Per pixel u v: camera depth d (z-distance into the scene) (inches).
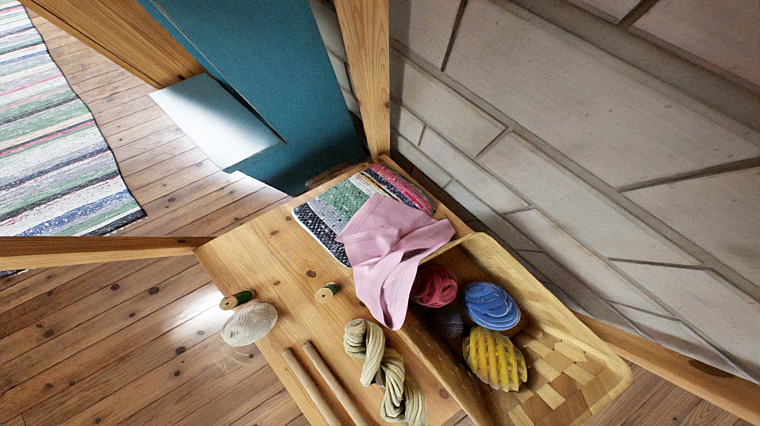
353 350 9.24
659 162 4.41
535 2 4.08
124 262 18.98
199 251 12.34
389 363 9.37
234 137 12.77
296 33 8.26
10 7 30.52
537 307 9.46
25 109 24.38
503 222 11.86
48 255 7.05
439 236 12.27
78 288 18.23
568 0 3.67
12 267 6.71
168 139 23.38
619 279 8.17
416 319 9.61
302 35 8.45
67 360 16.48
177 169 22.15
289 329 11.04
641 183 5.11
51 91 25.31
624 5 3.24
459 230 12.87
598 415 15.60
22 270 18.60
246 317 9.32
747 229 4.15
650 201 5.11
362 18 5.48
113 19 11.61
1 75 26.11
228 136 12.79
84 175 21.62
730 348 6.66
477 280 11.77
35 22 29.75
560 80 4.62
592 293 10.57
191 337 17.06
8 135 23.17
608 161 5.15
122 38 12.40
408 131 12.16
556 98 4.96
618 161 4.99
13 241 6.62
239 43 7.49
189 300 17.97
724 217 4.27
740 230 4.24
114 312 17.62
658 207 5.08
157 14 10.70
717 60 3.00
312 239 12.62
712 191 4.11
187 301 17.95
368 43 6.24
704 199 4.30
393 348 10.79
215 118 13.23
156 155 22.69
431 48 6.56
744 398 5.79
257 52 8.06
